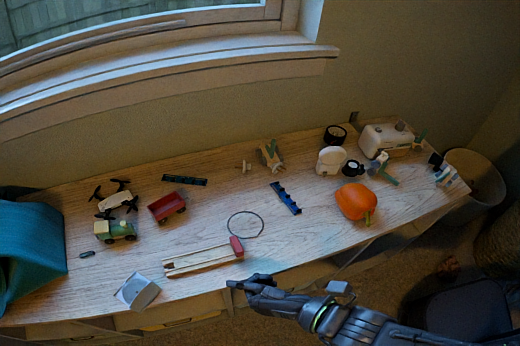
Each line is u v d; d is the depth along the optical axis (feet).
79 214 1.826
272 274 1.704
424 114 3.224
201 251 1.720
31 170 1.785
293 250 1.803
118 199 1.876
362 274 3.725
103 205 1.841
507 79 3.291
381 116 2.930
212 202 2.003
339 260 2.622
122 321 2.129
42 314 1.281
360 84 2.399
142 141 2.069
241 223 1.910
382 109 2.830
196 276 1.635
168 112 1.947
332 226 1.940
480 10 1.928
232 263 1.714
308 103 2.389
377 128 2.242
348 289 1.022
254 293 1.345
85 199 1.917
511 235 3.040
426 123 3.432
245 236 1.847
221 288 1.600
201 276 1.638
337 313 1.084
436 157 2.265
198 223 1.883
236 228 1.882
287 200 2.045
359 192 1.845
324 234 1.894
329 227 1.933
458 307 2.601
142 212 1.898
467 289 2.756
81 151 1.886
